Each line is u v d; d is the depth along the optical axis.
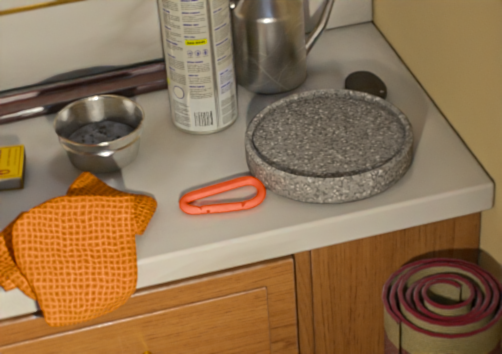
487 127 1.165
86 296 1.095
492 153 1.167
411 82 1.317
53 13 1.316
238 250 1.132
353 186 1.145
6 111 1.312
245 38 1.286
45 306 1.076
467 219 1.221
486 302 1.124
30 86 1.357
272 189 1.171
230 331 1.195
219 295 1.173
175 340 1.184
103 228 1.113
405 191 1.167
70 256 1.097
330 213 1.147
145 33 1.357
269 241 1.135
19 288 1.084
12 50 1.327
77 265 1.095
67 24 1.327
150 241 1.131
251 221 1.145
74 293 1.089
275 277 1.179
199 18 1.189
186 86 1.234
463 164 1.195
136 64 1.375
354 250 1.205
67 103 1.310
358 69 1.344
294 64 1.304
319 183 1.141
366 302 1.245
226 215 1.155
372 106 1.244
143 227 1.136
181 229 1.142
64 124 1.242
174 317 1.168
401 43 1.353
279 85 1.308
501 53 1.099
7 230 1.128
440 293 1.161
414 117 1.264
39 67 1.346
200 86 1.230
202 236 1.132
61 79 1.361
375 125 1.217
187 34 1.199
